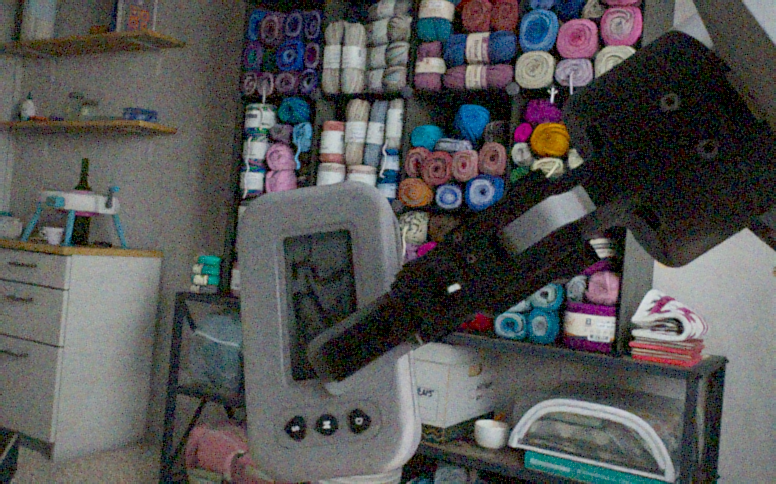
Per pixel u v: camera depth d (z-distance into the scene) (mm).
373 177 2157
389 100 2229
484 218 235
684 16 2086
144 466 2725
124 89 3225
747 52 230
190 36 3044
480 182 1935
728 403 1975
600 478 1734
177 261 3010
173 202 3039
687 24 271
